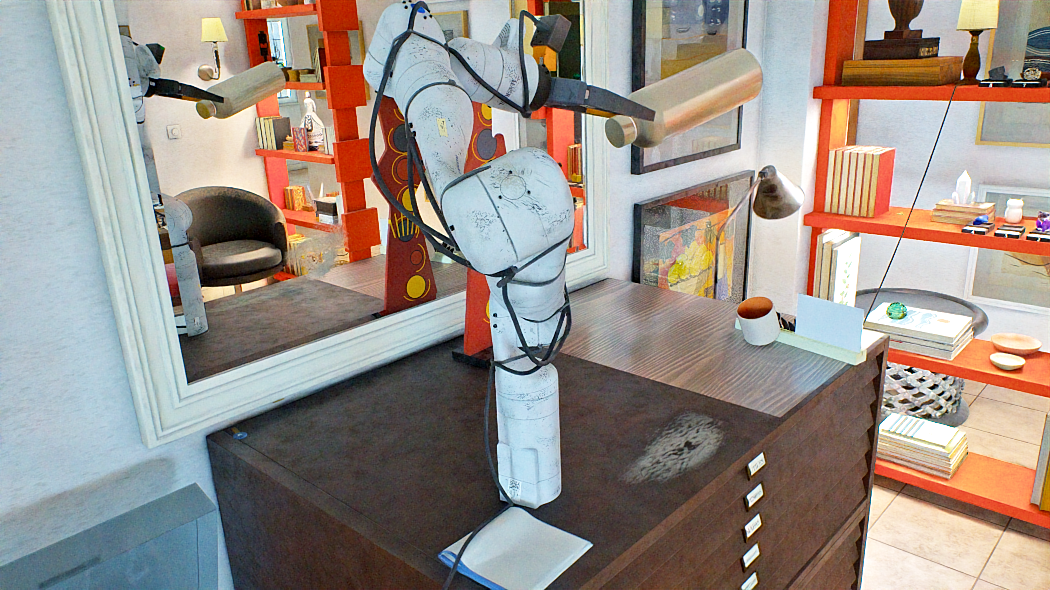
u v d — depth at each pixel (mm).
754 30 2644
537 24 986
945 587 2351
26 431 1216
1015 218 2547
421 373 1645
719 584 1333
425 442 1359
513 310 850
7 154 1129
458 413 1460
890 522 2670
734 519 1319
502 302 894
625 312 1953
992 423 3296
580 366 1646
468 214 658
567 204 671
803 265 2893
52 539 1274
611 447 1315
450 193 674
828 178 2787
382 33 868
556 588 983
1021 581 2362
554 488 1168
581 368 1635
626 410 1443
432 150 731
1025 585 2345
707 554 1255
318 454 1334
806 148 2722
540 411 1115
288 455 1335
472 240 660
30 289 1183
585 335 1813
